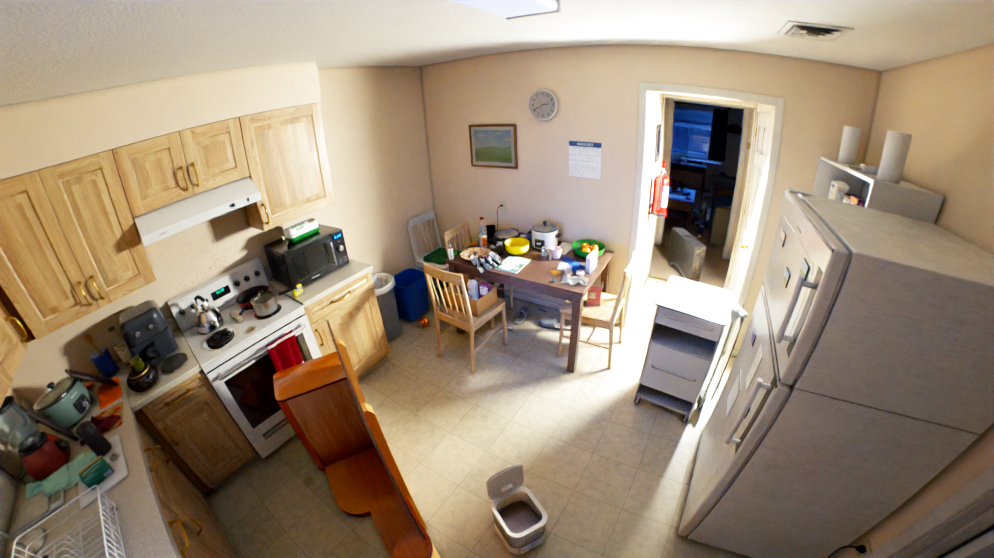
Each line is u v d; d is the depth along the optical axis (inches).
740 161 147.03
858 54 43.67
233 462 68.02
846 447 30.55
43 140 32.08
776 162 75.29
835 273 26.42
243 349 68.38
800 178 73.10
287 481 71.46
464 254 116.47
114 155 43.61
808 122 65.95
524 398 98.46
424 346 122.31
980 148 24.51
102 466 31.14
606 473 73.73
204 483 61.06
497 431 88.21
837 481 32.47
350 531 61.58
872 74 50.81
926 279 20.32
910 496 25.96
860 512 31.20
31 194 32.21
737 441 42.07
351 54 79.84
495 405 96.64
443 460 80.29
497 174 128.62
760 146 93.67
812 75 60.23
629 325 126.35
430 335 128.02
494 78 111.84
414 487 73.11
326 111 97.48
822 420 31.84
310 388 66.81
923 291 20.78
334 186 108.03
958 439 20.94
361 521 64.12
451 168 138.87
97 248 44.23
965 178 27.43
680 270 157.43
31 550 19.67
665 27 59.88
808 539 38.05
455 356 116.91
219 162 64.25
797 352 31.67
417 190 141.97
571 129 106.17
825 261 27.55
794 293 31.05
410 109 127.20
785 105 67.88
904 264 21.47
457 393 101.49
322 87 93.46
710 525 49.42
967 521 18.34
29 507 23.66
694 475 64.84
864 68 51.44
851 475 30.93
